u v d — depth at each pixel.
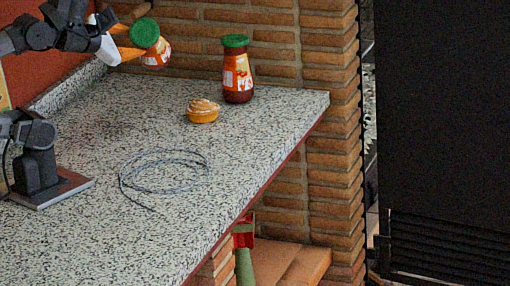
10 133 2.556
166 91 3.119
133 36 2.702
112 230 2.473
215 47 3.131
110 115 3.001
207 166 2.693
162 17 3.156
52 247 2.425
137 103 3.059
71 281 2.303
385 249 3.339
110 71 3.273
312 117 2.955
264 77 3.118
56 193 2.610
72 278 2.312
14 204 2.602
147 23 2.707
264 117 2.934
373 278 3.828
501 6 2.912
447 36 3.011
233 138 2.837
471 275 3.245
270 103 3.009
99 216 2.530
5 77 2.860
